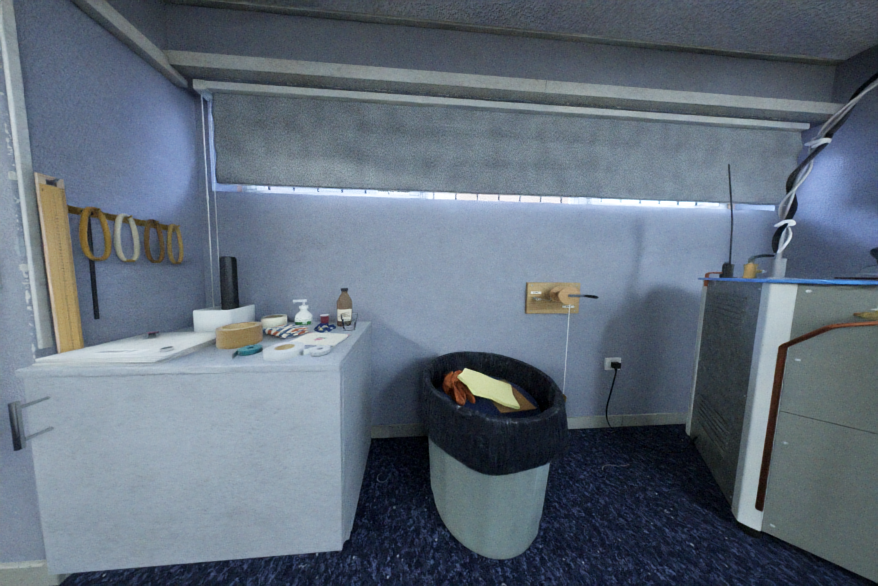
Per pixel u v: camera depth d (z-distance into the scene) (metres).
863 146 0.837
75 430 0.454
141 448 0.466
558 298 0.857
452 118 0.821
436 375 0.772
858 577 0.520
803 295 0.530
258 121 0.772
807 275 0.951
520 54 0.797
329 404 0.490
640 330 1.009
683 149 0.902
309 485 0.501
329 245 0.876
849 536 0.505
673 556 0.555
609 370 1.013
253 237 0.852
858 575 0.523
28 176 0.449
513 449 0.469
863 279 0.570
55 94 0.487
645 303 1.000
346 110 0.792
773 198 0.944
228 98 0.762
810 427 0.531
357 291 0.899
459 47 0.779
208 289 0.855
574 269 0.962
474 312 0.943
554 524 0.624
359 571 0.522
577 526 0.620
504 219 0.921
